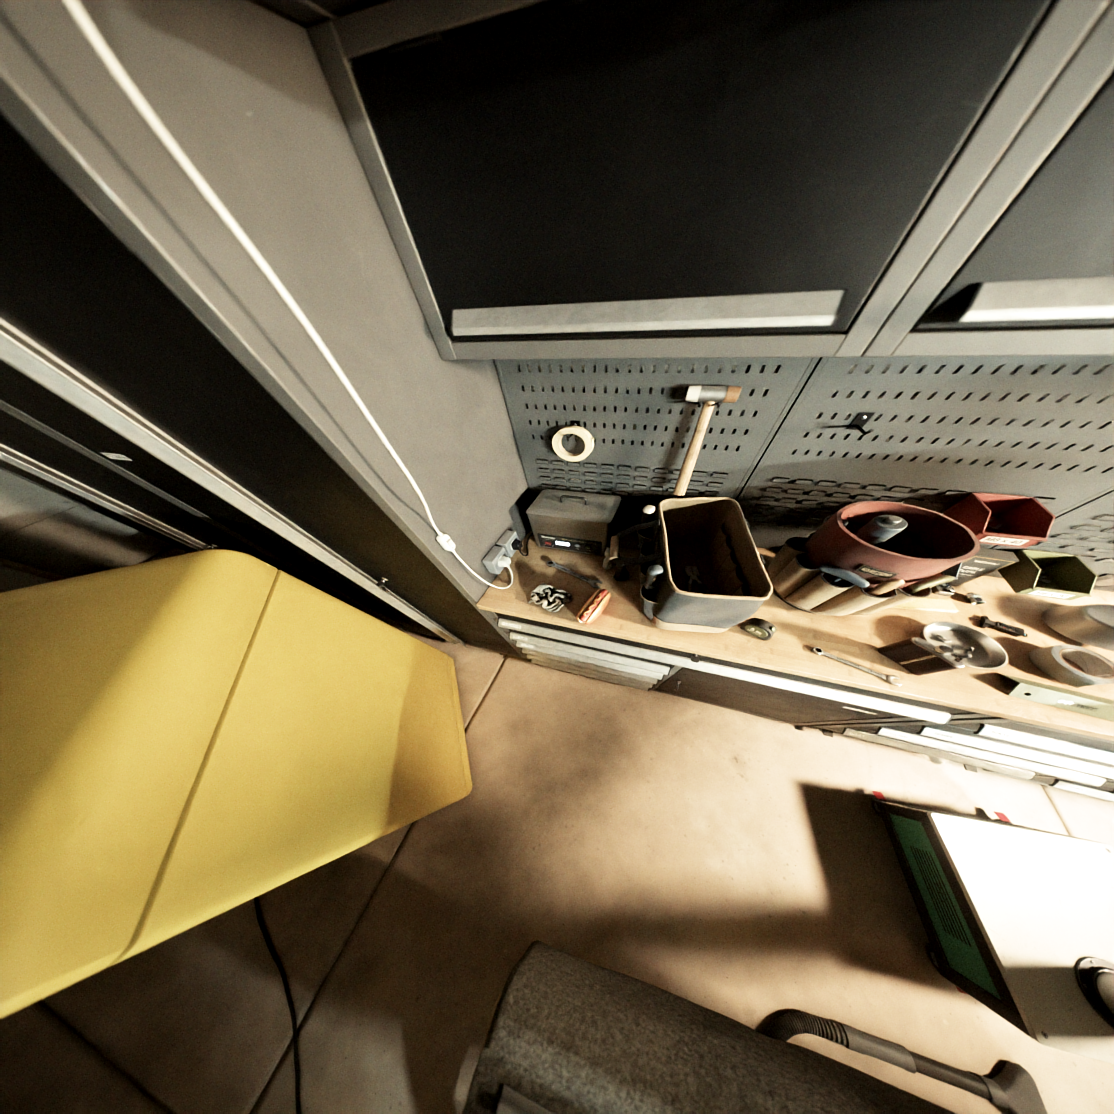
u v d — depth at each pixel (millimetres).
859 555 614
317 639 829
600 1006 536
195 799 461
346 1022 920
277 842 538
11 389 525
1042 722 633
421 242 422
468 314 477
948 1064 817
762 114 279
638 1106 440
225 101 268
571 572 1001
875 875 1064
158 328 332
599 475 933
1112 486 612
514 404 791
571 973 590
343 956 1010
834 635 794
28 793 368
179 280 277
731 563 802
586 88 290
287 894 1120
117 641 522
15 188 245
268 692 638
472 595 908
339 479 512
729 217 336
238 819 500
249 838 503
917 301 354
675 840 1158
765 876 1079
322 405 402
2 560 1904
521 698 1571
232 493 654
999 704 657
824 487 775
